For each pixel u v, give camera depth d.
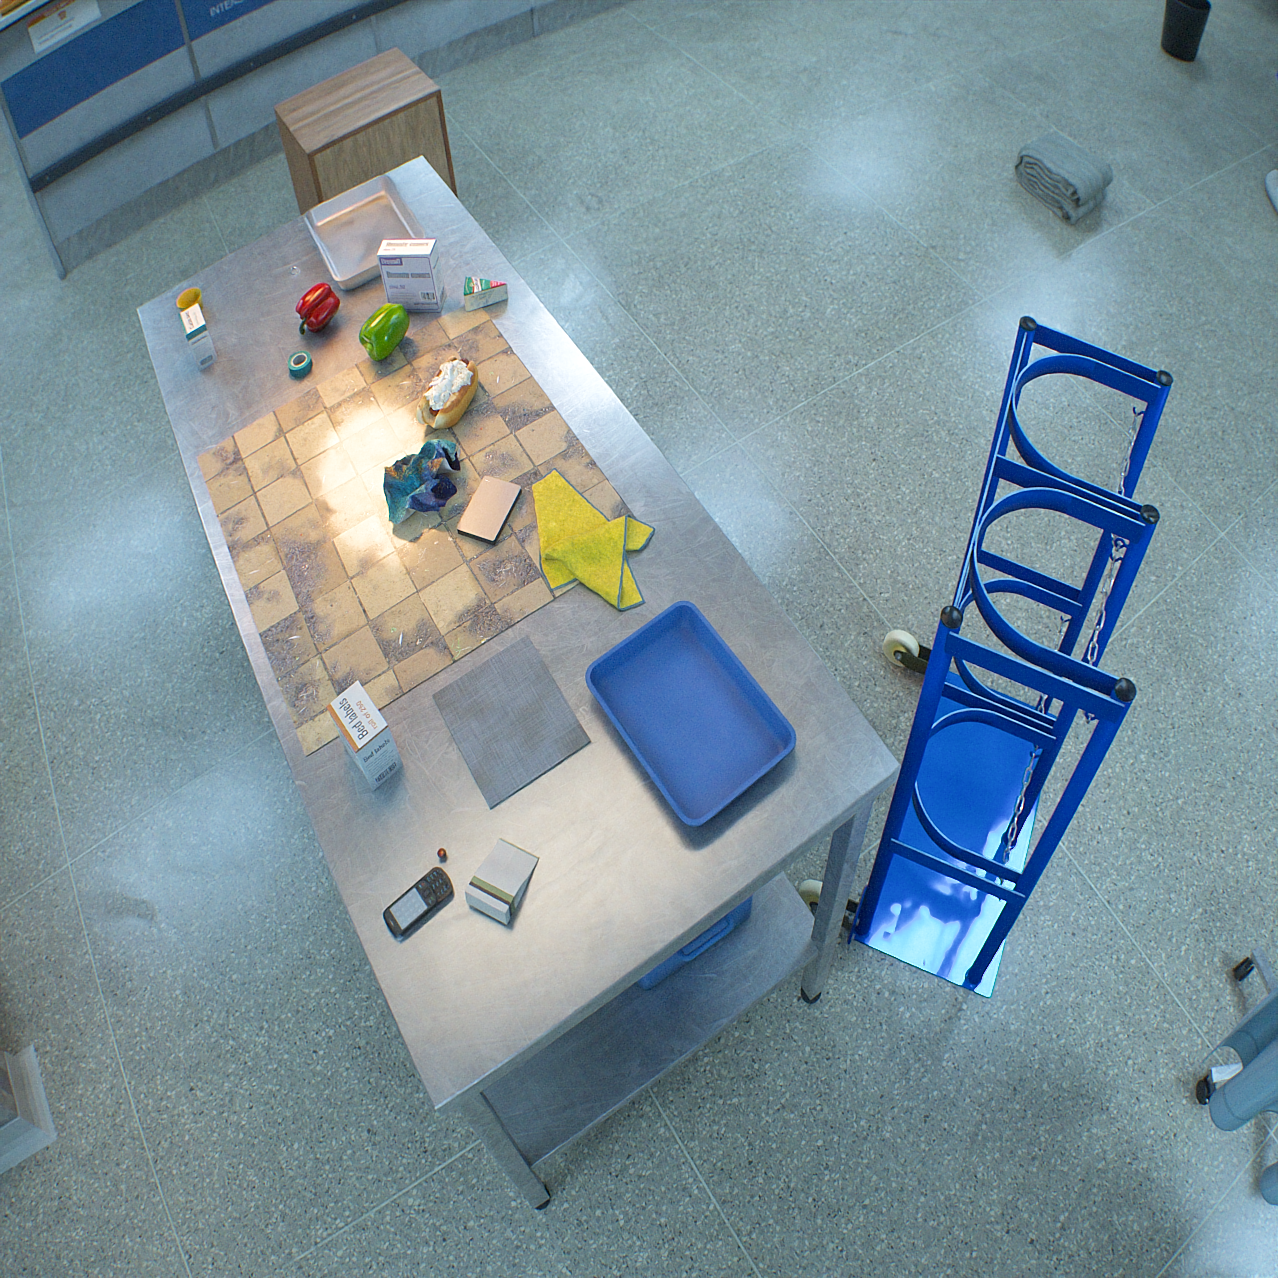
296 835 2.455
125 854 2.431
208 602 2.849
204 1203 1.976
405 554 1.739
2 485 3.178
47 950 2.286
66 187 3.586
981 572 2.793
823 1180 1.995
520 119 4.137
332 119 3.103
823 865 2.370
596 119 4.102
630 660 1.603
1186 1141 1.956
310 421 1.926
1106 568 2.785
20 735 2.629
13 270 3.915
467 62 4.444
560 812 1.480
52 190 3.551
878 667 2.646
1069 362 1.785
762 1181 2.002
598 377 1.947
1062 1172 1.957
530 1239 1.953
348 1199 1.995
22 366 3.527
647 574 1.697
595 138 4.019
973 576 1.541
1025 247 3.570
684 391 3.200
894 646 2.606
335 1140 2.063
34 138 3.367
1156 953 2.195
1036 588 2.218
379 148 3.153
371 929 1.392
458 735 1.547
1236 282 3.488
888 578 2.794
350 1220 1.970
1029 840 2.366
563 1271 1.917
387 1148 2.055
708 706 1.559
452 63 4.402
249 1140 2.057
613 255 3.585
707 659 1.603
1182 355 3.258
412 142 3.216
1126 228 3.650
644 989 1.951
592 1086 1.862
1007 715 2.069
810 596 2.772
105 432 3.271
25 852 2.432
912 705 2.583
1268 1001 1.522
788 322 3.359
